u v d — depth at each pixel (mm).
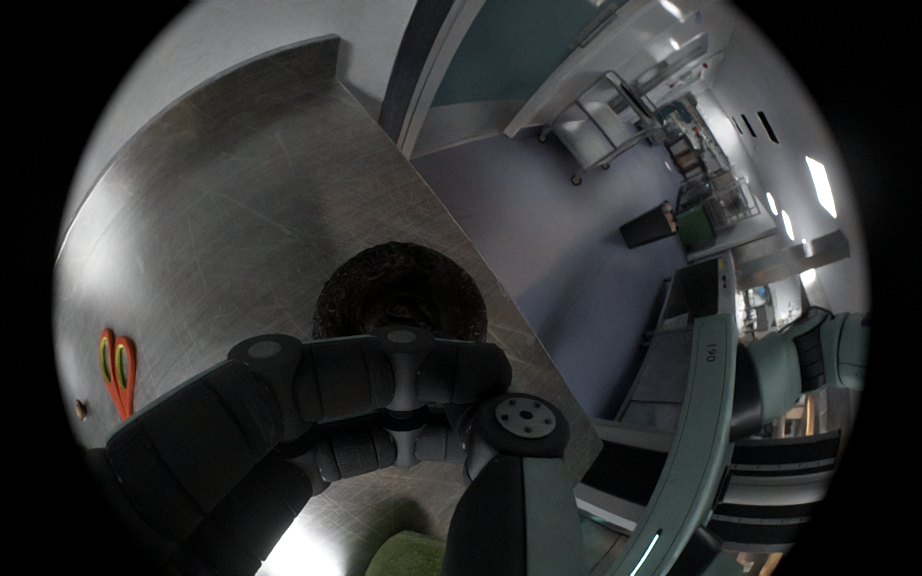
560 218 1614
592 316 1567
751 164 2843
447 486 167
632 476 434
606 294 1680
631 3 330
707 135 3615
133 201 73
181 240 110
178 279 108
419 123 880
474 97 994
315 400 53
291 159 160
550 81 1067
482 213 1345
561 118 1675
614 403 1545
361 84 241
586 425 234
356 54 183
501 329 211
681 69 1169
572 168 1847
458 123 1175
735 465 217
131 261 77
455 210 1279
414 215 197
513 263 1365
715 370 227
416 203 200
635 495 388
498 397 70
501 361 74
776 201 2137
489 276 215
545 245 1496
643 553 141
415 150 1209
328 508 128
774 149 1045
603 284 1684
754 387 173
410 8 143
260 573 75
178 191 107
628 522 349
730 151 3261
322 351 59
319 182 169
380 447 71
